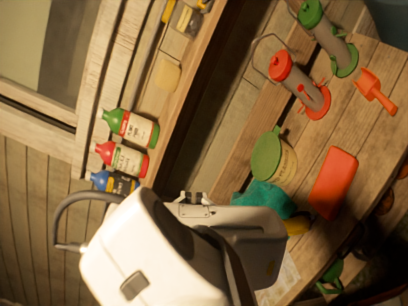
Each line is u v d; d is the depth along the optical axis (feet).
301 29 2.318
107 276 0.332
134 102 2.458
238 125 2.999
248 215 0.731
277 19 2.430
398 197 2.509
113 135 2.584
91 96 2.093
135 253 0.323
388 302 1.126
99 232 0.341
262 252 0.571
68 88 3.522
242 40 2.459
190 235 0.387
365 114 1.693
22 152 2.252
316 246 1.866
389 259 2.880
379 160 1.486
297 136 2.474
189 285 0.319
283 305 1.990
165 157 2.669
